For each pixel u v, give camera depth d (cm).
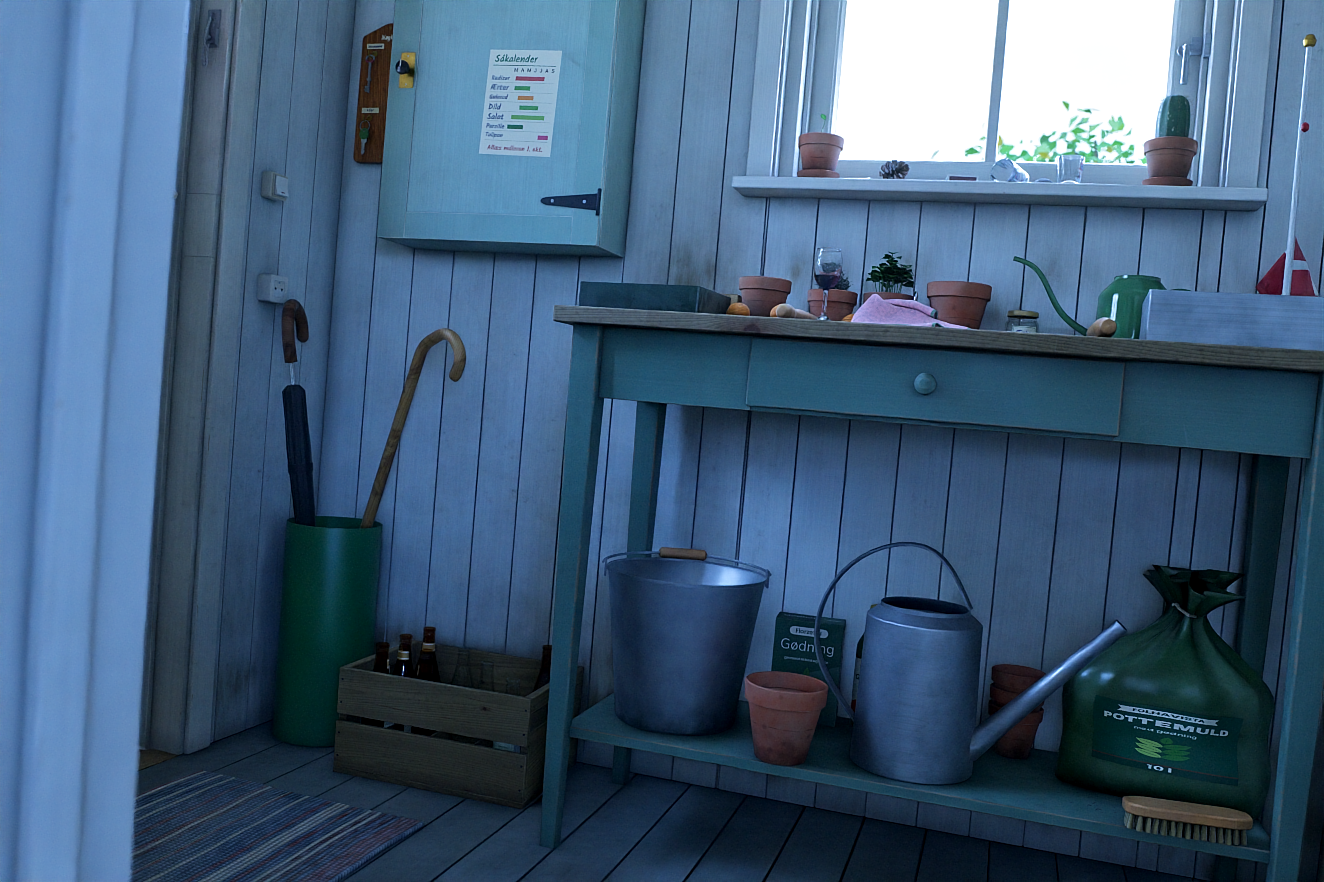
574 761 216.4
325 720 213.8
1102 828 152.2
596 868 169.9
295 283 222.9
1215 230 182.8
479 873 164.5
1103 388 149.6
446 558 227.5
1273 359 140.4
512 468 222.7
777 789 206.6
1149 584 186.5
